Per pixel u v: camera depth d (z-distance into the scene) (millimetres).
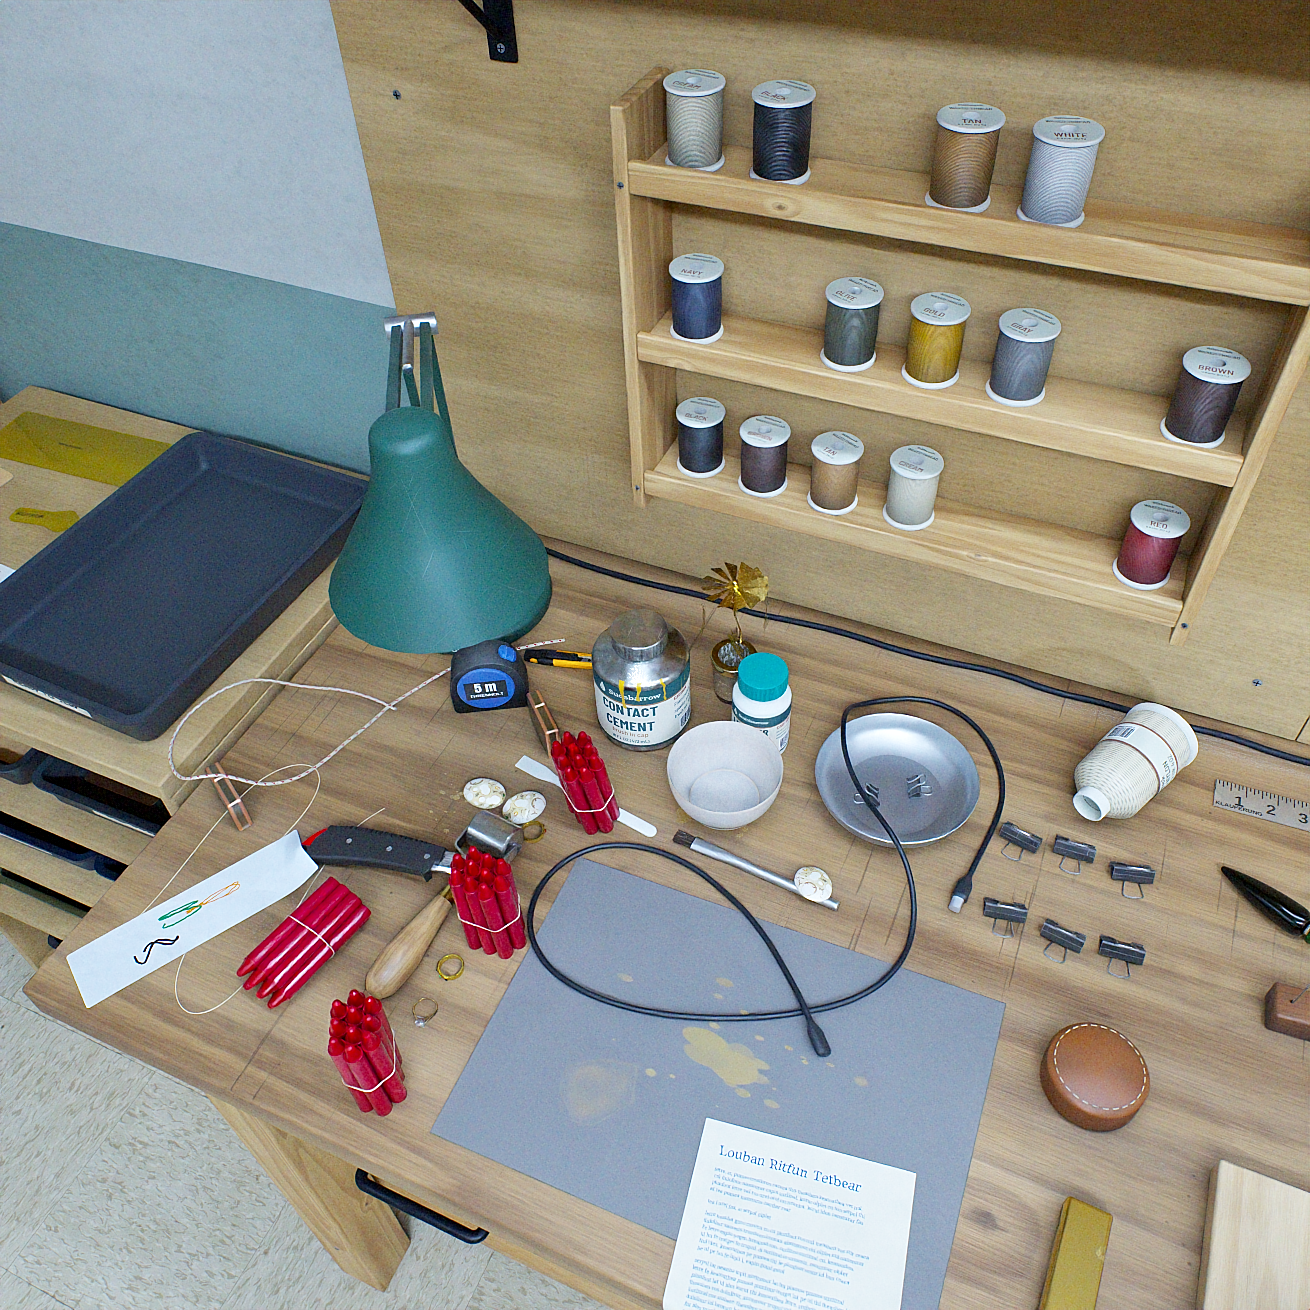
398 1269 1569
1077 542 962
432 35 910
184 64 1056
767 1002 879
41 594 1184
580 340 1058
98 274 1307
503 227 1008
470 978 904
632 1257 760
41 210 1274
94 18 1062
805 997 880
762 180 798
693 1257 757
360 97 978
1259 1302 709
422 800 1025
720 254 937
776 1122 816
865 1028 862
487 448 1208
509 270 1037
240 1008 893
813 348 926
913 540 955
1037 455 943
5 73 1156
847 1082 834
